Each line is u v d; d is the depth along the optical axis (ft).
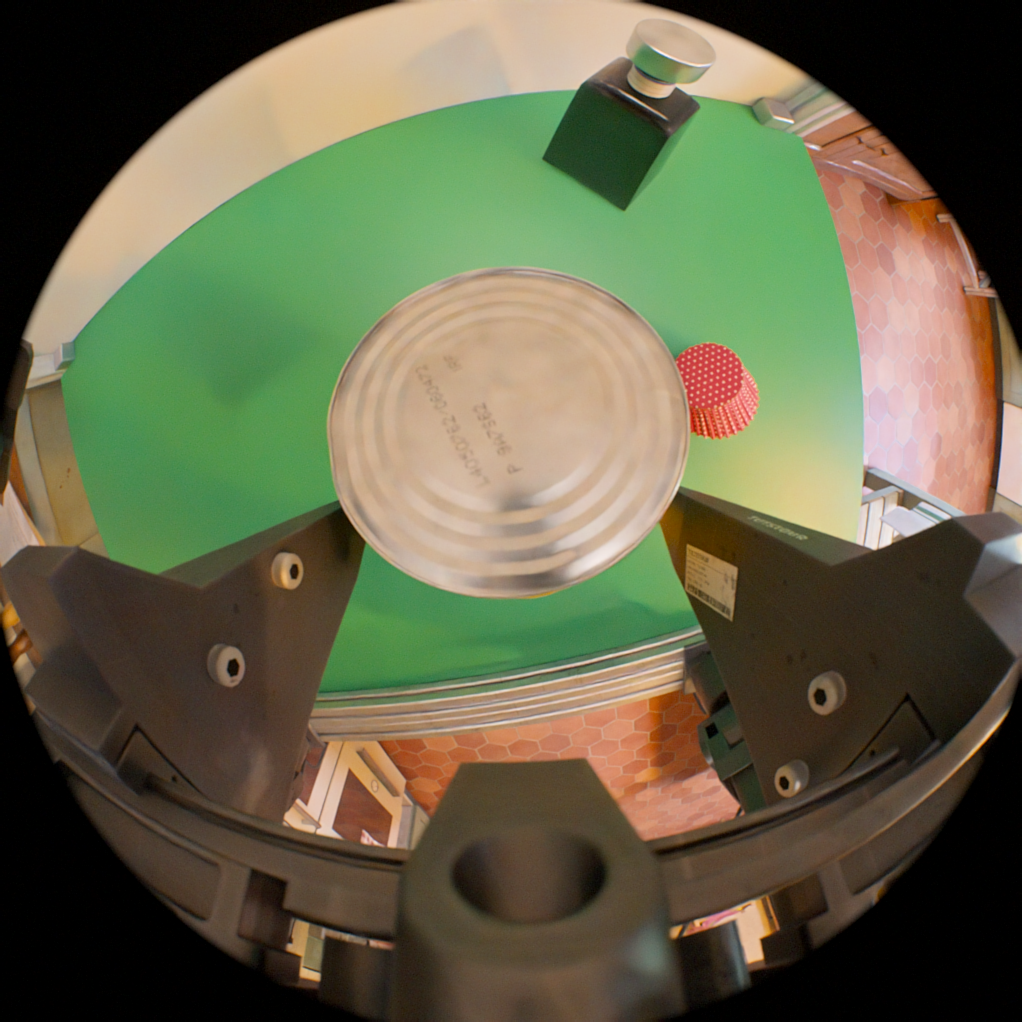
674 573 1.218
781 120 0.596
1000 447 3.747
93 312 0.752
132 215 0.475
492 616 1.250
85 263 0.478
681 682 1.267
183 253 0.774
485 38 0.406
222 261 0.813
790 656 0.173
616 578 1.216
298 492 1.087
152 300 0.815
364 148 0.730
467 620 1.254
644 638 1.306
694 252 0.875
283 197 0.762
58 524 1.375
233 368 0.941
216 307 0.866
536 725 5.351
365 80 0.470
